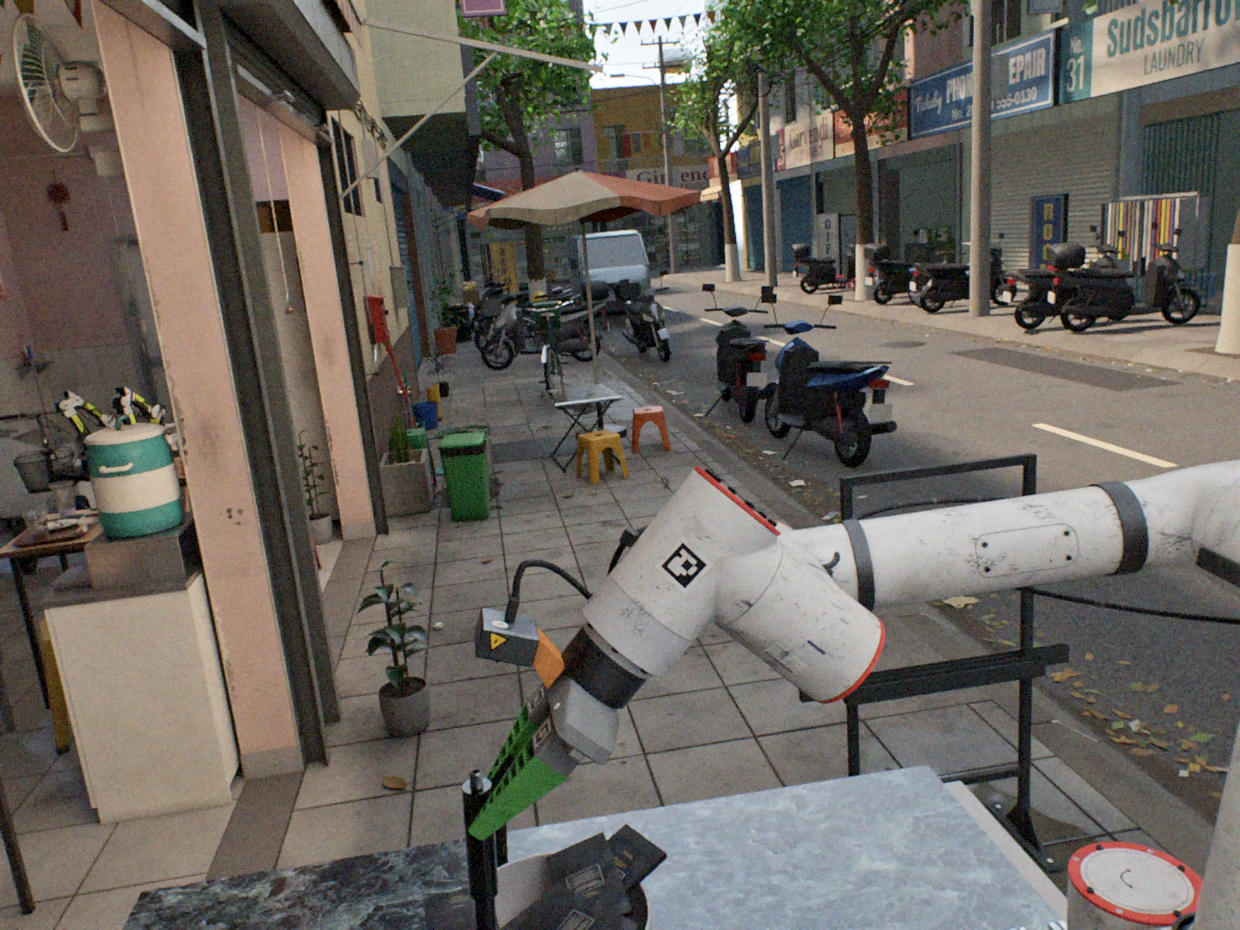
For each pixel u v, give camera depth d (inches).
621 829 48.20
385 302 348.54
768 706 141.70
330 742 142.44
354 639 179.62
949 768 122.41
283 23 136.25
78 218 308.86
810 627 26.87
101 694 122.42
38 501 279.78
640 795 122.25
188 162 115.42
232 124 127.33
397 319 393.61
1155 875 36.19
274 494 128.00
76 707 122.31
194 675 123.71
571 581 29.28
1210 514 30.13
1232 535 29.06
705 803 58.96
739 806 58.37
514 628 26.86
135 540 120.28
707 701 144.82
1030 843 106.63
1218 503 29.98
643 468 288.75
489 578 205.79
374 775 132.40
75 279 312.77
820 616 26.97
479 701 151.05
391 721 140.81
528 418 385.16
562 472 292.45
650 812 58.54
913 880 50.73
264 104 155.39
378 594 137.51
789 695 144.42
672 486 265.96
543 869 48.30
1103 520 31.21
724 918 49.14
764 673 152.11
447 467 245.85
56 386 319.30
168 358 120.08
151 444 121.05
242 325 122.55
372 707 152.18
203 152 117.35
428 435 368.38
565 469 293.29
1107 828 108.44
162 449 122.35
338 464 237.64
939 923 47.57
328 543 240.90
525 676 158.35
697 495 26.55
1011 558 31.08
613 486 271.33
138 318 322.51
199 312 119.42
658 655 26.59
